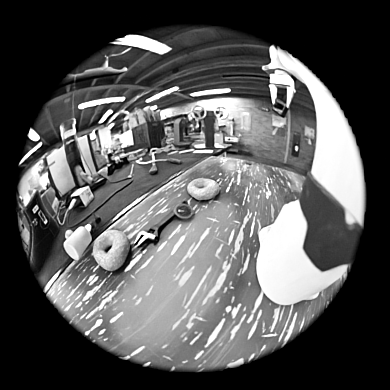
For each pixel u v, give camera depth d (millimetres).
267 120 2763
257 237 167
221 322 64
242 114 3170
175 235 194
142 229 209
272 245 110
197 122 856
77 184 430
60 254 115
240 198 269
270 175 382
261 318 52
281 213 113
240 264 133
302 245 55
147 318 69
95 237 194
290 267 63
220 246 166
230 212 231
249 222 200
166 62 856
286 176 373
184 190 324
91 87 624
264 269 102
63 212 292
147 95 2583
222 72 1303
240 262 136
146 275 128
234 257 145
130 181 460
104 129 3876
